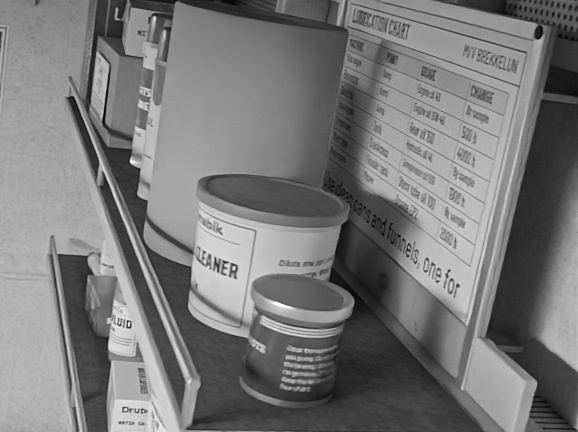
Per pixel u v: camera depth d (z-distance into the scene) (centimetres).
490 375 73.0
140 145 127.6
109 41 148.1
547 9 79.5
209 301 79.5
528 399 69.1
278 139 90.5
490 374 73.0
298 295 68.8
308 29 88.6
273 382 67.7
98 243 188.4
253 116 89.3
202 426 63.2
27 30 173.3
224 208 76.5
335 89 94.5
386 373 76.7
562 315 79.1
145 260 82.2
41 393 194.1
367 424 67.6
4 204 181.1
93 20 157.1
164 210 94.3
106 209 107.8
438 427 69.0
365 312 89.5
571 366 77.3
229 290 78.2
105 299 146.5
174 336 67.8
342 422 67.2
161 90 110.6
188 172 91.8
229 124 89.5
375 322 87.5
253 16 90.8
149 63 125.1
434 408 72.0
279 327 66.9
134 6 137.1
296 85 89.7
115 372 122.0
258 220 75.7
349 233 102.5
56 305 155.4
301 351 67.0
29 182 181.3
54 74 176.9
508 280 87.4
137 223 104.2
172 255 94.1
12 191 180.9
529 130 71.5
